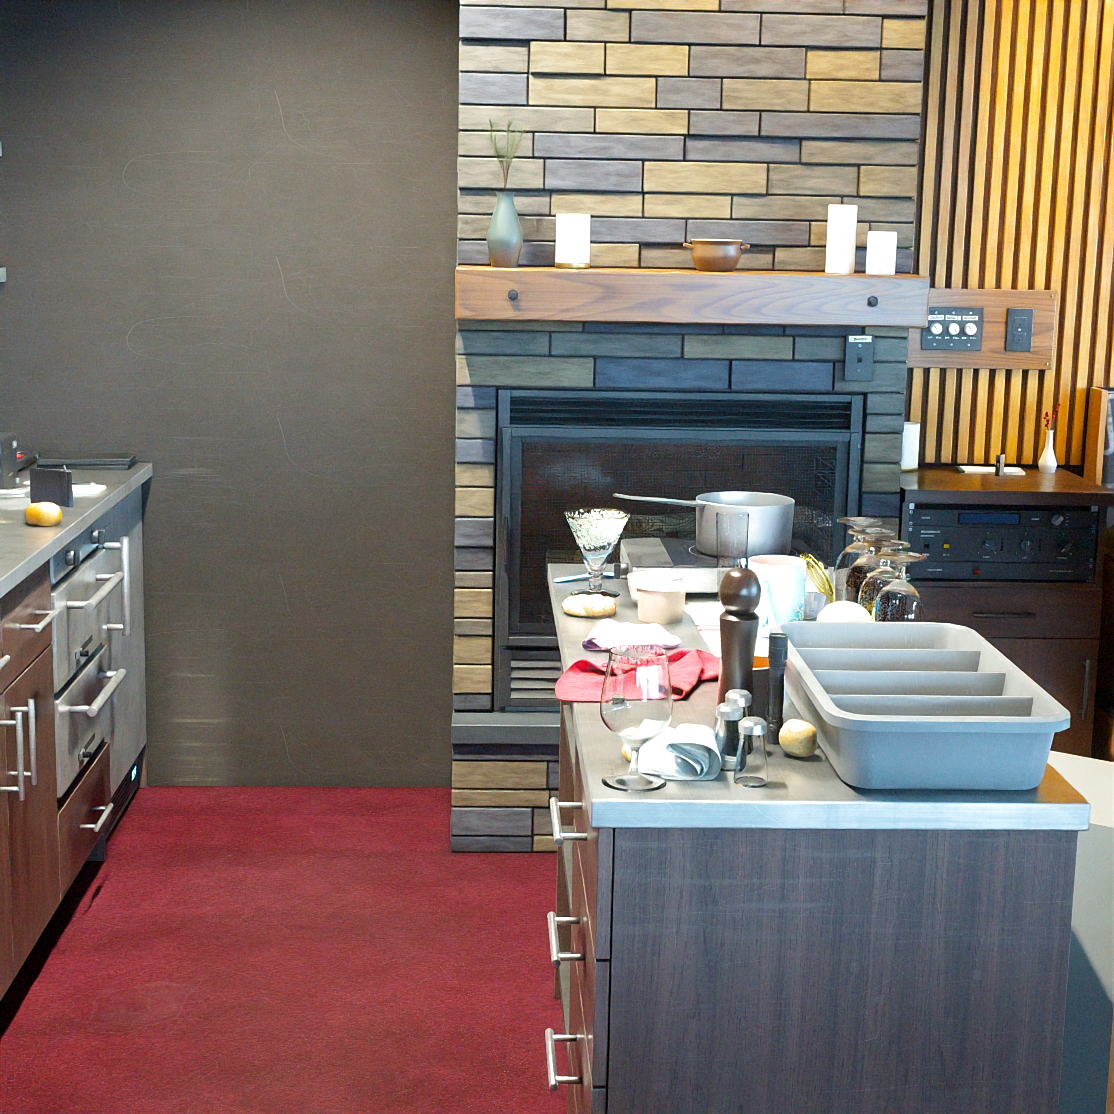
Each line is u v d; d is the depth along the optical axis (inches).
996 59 189.28
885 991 88.70
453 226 190.79
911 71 172.95
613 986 88.10
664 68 171.86
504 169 172.83
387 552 196.81
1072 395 196.01
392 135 188.86
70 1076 133.72
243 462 194.42
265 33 186.52
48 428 192.95
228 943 158.16
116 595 180.92
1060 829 87.13
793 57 172.14
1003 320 193.20
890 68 172.83
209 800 195.81
